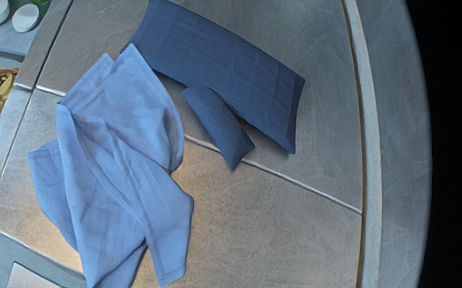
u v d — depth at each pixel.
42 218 0.395
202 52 0.418
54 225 0.391
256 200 0.376
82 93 0.443
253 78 0.398
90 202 0.376
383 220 0.302
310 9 0.473
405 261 0.220
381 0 0.327
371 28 0.379
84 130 0.421
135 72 0.443
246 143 0.383
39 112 0.443
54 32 0.495
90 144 0.398
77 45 0.474
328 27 0.458
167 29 0.439
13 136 0.440
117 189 0.381
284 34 0.455
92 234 0.362
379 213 0.319
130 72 0.444
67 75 0.458
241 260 0.355
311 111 0.406
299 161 0.385
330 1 0.481
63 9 0.511
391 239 0.269
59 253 0.379
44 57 0.482
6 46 1.810
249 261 0.353
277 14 0.470
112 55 0.462
